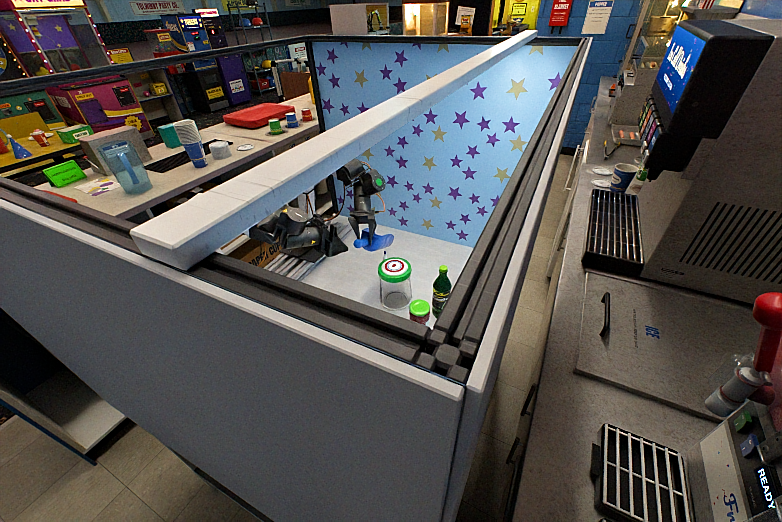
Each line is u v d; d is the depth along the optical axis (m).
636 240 1.200
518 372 1.828
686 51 0.860
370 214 1.049
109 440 1.606
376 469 0.192
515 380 1.791
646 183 1.315
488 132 1.206
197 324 0.186
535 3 7.799
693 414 0.732
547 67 1.018
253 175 0.219
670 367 0.812
